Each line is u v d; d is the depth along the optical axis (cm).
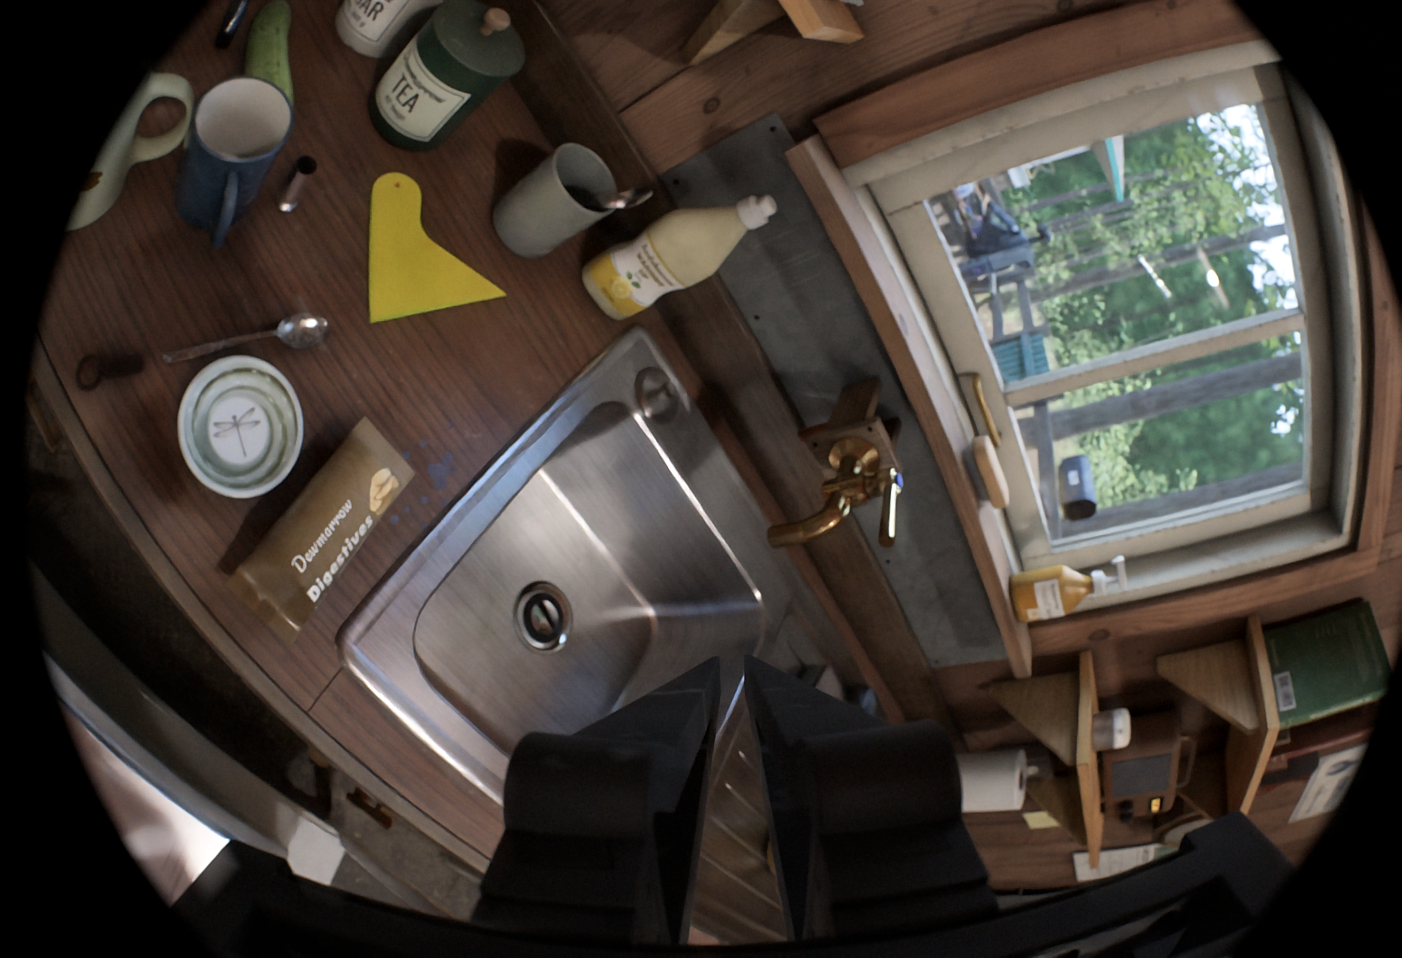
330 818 95.3
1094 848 83.9
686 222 56.1
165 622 78.6
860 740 7.6
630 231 68.2
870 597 91.2
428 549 43.6
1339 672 50.8
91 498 69.1
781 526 59.8
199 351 30.3
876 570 87.4
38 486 58.5
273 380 34.0
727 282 69.9
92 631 64.3
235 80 25.3
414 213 47.2
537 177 50.5
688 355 76.4
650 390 68.2
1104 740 73.7
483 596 65.3
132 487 25.5
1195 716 83.3
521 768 7.3
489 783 42.3
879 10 44.9
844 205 54.0
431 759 39.4
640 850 6.6
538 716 67.0
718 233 55.9
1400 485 43.9
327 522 32.5
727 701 69.9
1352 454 47.0
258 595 30.1
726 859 62.3
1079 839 92.4
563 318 60.9
